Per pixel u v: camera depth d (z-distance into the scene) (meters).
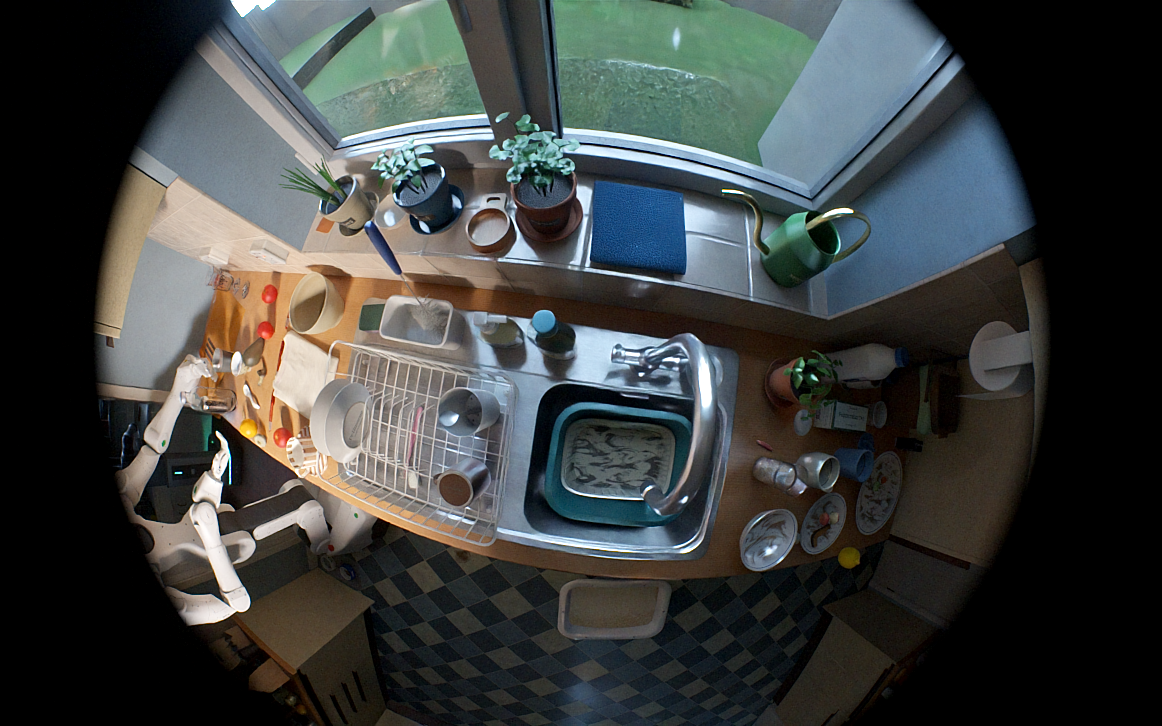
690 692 1.047
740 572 0.505
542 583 1.304
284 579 0.943
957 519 0.238
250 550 0.494
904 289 0.256
